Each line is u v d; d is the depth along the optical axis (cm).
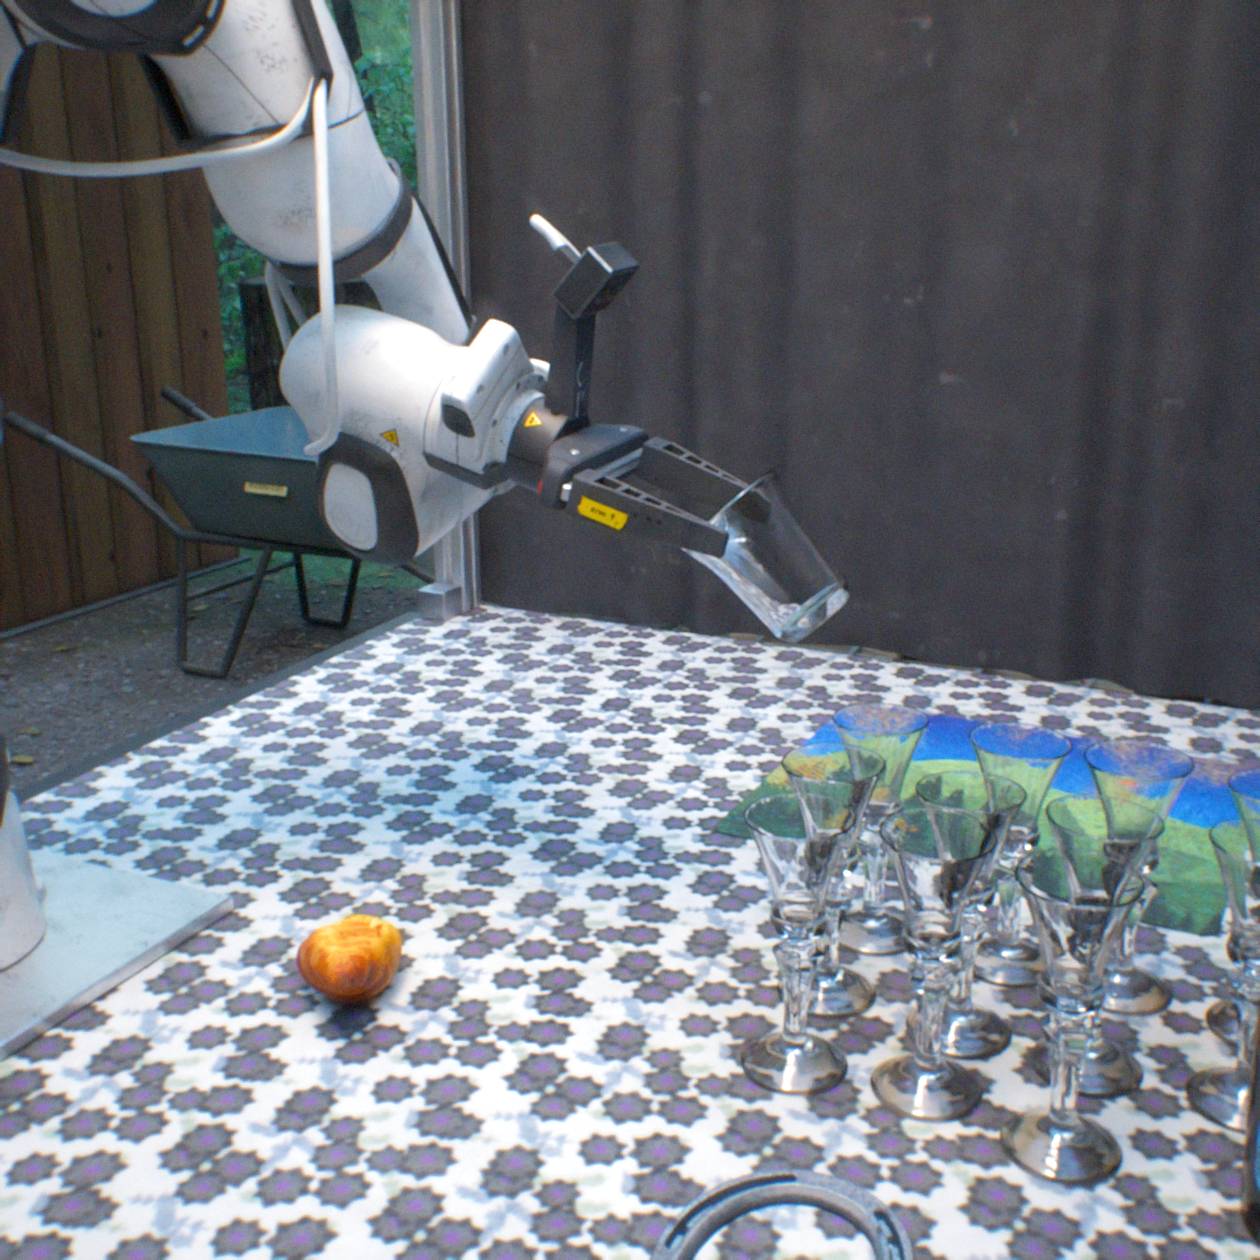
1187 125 141.3
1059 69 145.7
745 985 100.3
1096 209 146.5
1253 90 139.4
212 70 92.7
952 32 148.0
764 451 168.2
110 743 336.0
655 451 103.7
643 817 125.7
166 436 376.0
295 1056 92.6
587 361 100.0
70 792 131.1
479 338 96.2
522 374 100.4
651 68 161.7
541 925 108.0
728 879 114.9
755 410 167.6
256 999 98.9
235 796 130.0
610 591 180.4
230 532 367.6
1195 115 140.7
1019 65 146.3
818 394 163.2
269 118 93.9
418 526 107.3
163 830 123.6
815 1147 84.2
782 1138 85.0
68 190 412.5
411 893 112.8
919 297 156.4
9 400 402.5
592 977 101.2
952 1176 82.1
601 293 95.9
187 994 99.5
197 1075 90.9
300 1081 90.2
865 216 157.2
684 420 170.5
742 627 174.7
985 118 148.5
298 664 164.8
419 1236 77.5
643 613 178.2
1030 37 145.5
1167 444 148.5
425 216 107.6
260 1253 76.5
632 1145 84.3
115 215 427.4
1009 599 160.3
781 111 157.7
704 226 162.5
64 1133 85.8
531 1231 77.8
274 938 106.4
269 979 101.2
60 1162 83.4
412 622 178.8
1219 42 138.6
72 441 423.3
